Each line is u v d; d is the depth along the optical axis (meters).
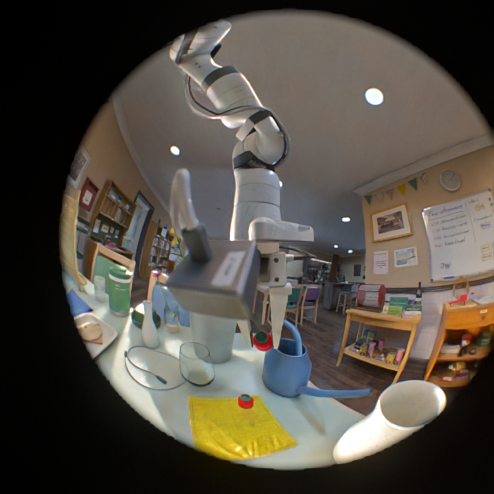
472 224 0.366
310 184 1.991
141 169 1.274
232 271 0.051
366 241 1.642
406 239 1.131
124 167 0.749
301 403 0.132
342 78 0.437
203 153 1.385
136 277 1.789
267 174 0.163
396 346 0.794
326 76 0.455
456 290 0.415
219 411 0.066
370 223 1.639
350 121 0.857
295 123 1.010
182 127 0.864
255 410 0.097
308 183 1.974
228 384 0.161
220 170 1.783
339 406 0.107
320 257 6.519
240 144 0.173
